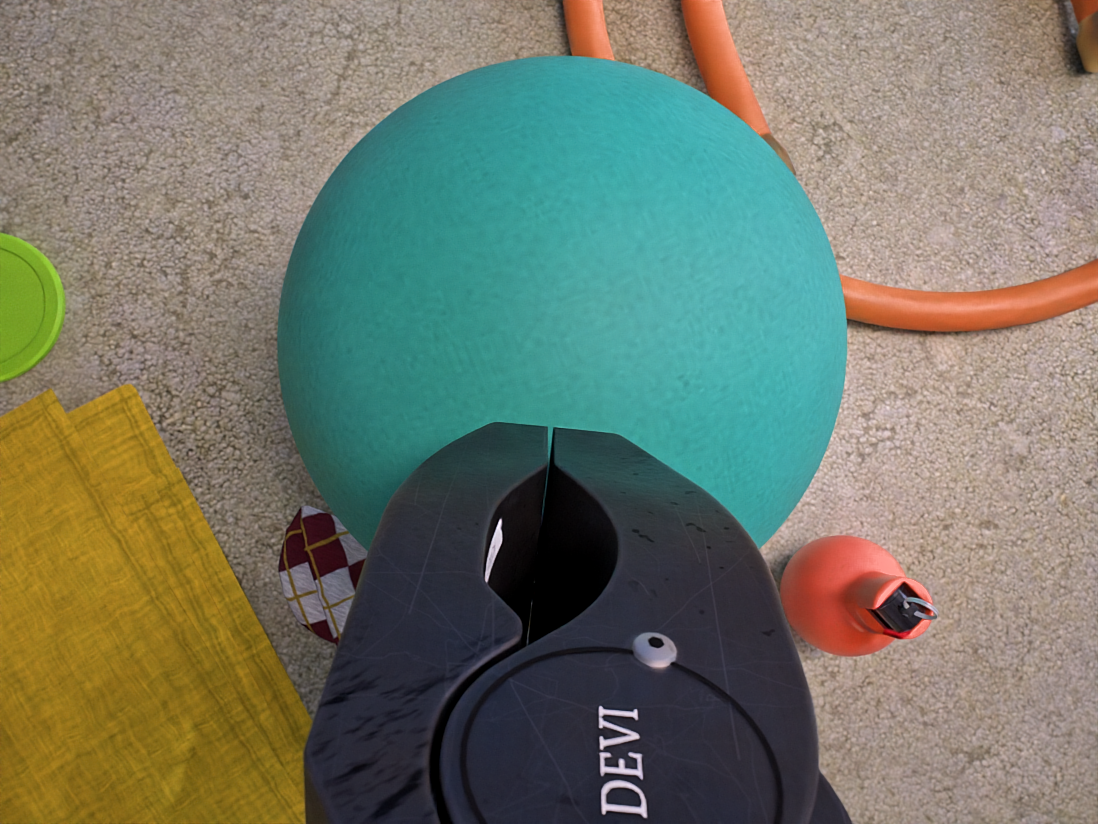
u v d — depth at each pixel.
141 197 0.391
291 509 0.382
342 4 0.406
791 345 0.236
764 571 0.143
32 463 0.374
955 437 0.404
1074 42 0.427
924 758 0.389
